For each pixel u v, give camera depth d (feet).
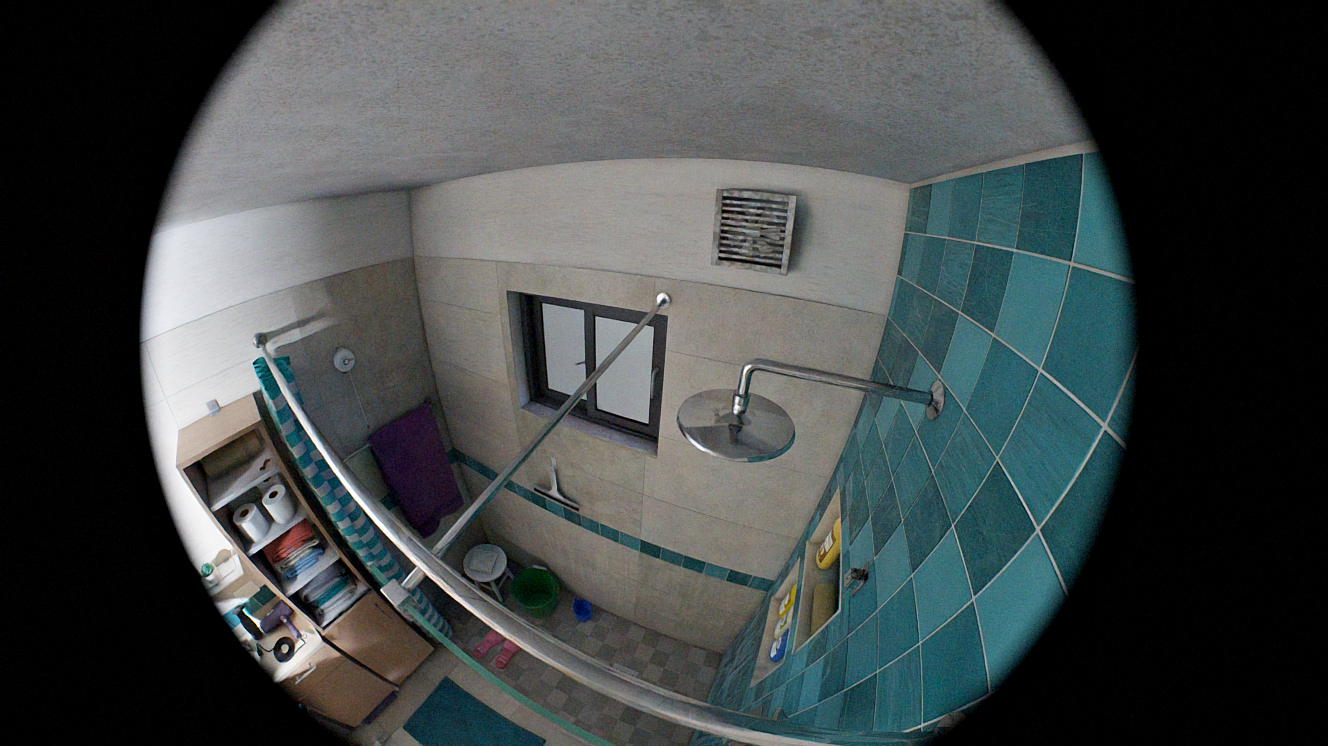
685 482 3.531
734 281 2.637
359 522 2.936
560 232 3.161
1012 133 0.511
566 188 2.971
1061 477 0.382
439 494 5.028
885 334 2.157
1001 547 0.515
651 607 4.939
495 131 1.484
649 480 3.746
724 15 0.477
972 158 0.863
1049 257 0.531
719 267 2.650
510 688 0.639
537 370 4.372
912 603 0.826
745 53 0.636
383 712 2.635
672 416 3.300
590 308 3.569
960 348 1.073
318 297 3.089
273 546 2.077
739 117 1.212
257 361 2.320
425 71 0.650
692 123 1.395
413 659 3.578
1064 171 0.406
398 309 4.288
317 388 3.213
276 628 1.895
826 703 0.954
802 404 2.693
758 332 2.664
